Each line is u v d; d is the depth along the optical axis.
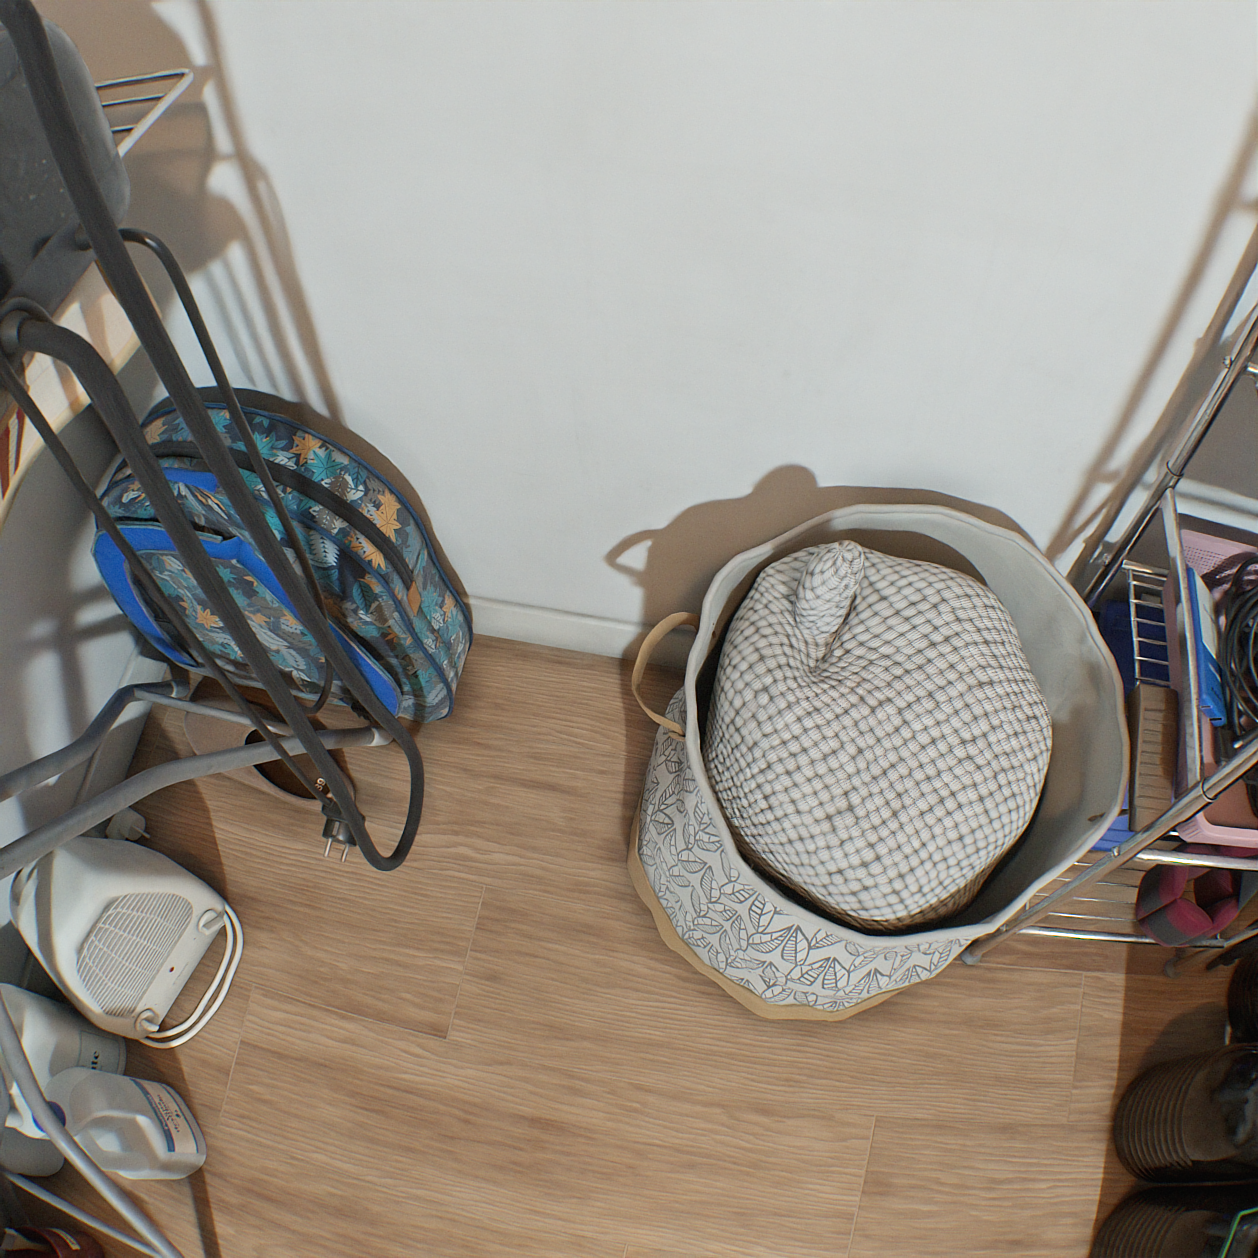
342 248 0.757
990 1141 0.945
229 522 0.858
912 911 0.711
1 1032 0.634
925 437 0.818
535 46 0.563
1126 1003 1.013
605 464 0.951
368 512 0.934
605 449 0.931
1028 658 0.878
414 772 0.976
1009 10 0.460
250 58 0.591
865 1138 0.962
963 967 1.057
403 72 0.594
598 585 1.151
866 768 0.720
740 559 0.835
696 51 0.546
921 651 0.750
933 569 0.797
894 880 0.697
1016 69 0.496
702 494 0.961
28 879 0.882
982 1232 0.888
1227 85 0.443
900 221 0.630
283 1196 0.933
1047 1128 0.945
